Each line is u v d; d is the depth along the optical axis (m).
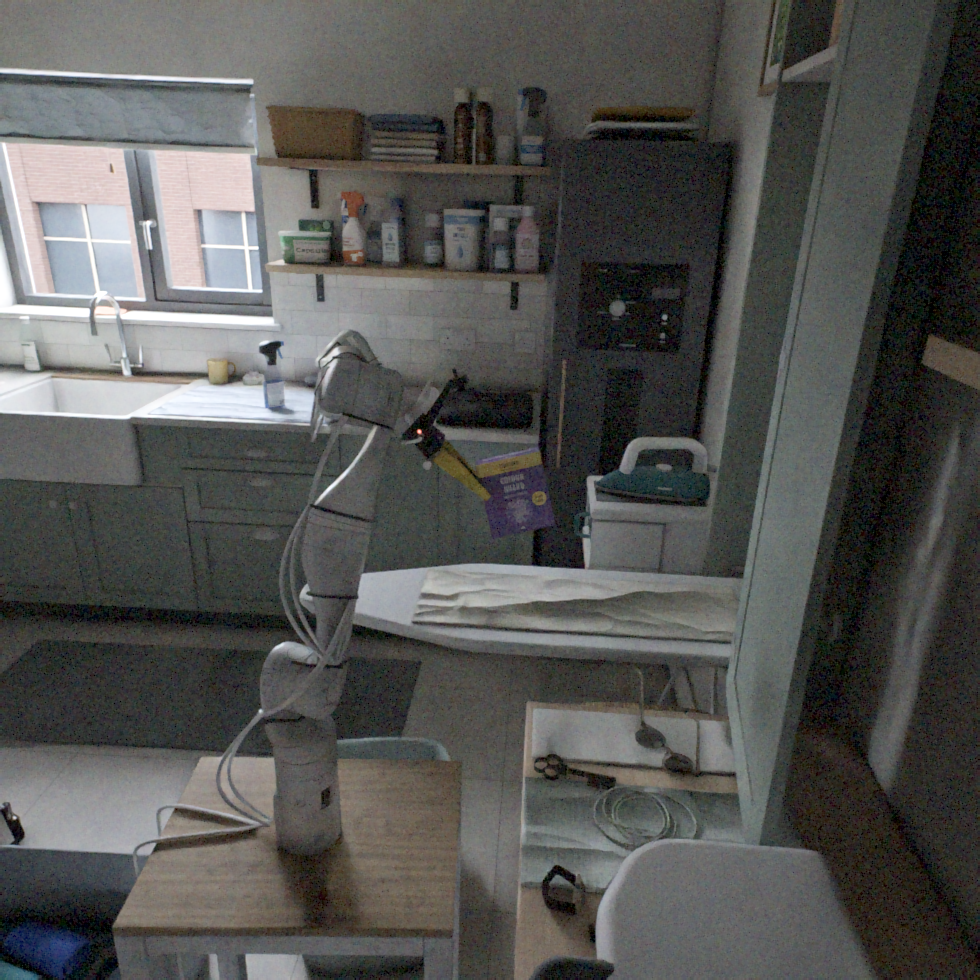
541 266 3.047
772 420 1.191
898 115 0.707
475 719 2.630
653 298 2.455
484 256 2.964
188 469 2.821
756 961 0.753
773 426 1.177
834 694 1.388
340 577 1.060
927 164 1.067
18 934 1.700
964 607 1.008
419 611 1.554
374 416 1.075
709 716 1.355
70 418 2.757
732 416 1.642
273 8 2.790
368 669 2.871
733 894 0.821
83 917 1.822
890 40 0.779
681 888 0.826
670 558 1.900
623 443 2.639
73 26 2.861
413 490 2.797
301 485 2.813
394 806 1.256
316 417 1.165
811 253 1.047
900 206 0.697
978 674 0.971
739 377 1.611
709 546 1.758
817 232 1.023
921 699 1.104
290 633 3.098
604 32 2.743
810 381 0.962
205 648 2.977
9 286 3.371
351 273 2.825
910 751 1.129
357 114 2.718
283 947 1.069
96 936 1.766
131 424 2.768
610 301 2.467
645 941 0.768
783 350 1.154
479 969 1.806
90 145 3.018
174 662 2.885
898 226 0.703
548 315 3.115
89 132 3.006
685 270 2.417
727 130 2.514
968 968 0.939
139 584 3.028
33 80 2.953
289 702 1.045
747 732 1.151
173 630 3.099
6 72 2.971
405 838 1.196
